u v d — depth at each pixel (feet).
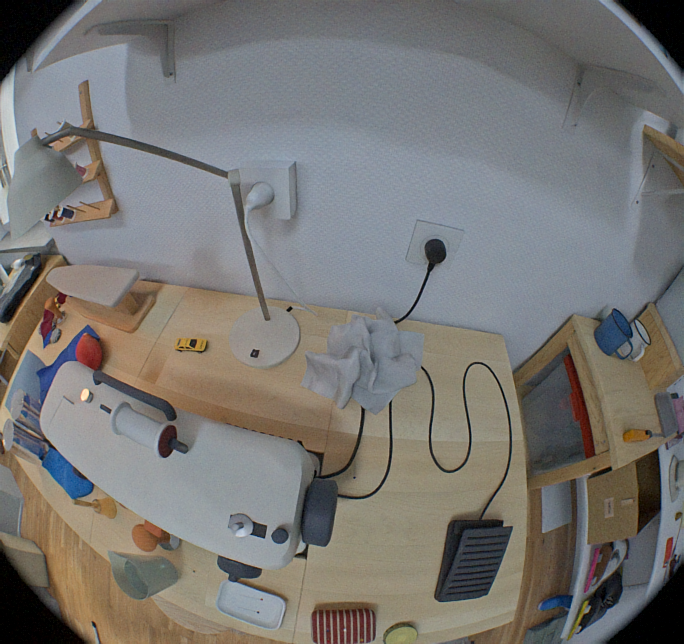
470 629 0.490
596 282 1.274
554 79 0.506
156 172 1.118
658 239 0.799
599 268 1.184
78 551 1.128
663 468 0.730
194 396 1.305
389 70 0.708
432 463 1.192
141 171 1.100
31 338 1.233
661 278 0.990
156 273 1.827
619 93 0.330
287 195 1.126
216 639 1.070
